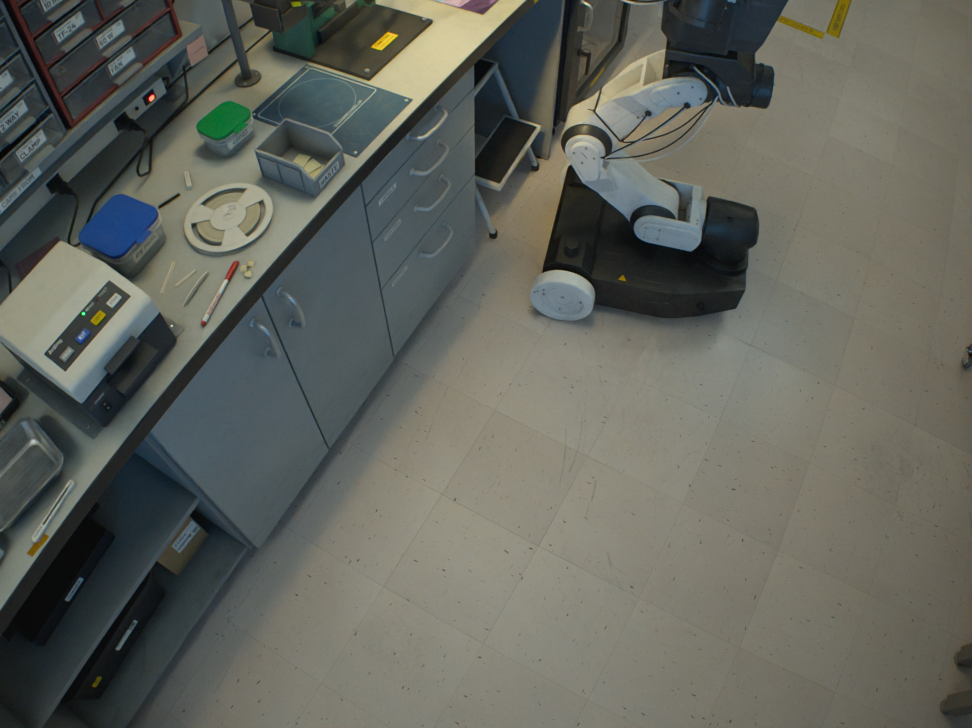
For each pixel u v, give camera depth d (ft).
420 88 5.017
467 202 6.814
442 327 7.499
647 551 6.290
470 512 6.487
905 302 7.707
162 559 5.450
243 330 4.384
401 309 6.538
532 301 7.369
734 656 5.788
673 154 8.848
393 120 4.836
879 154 9.000
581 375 7.209
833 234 8.212
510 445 6.824
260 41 5.382
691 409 7.013
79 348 3.339
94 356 3.349
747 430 6.892
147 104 4.582
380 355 6.569
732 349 7.368
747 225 6.775
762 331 7.484
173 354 3.877
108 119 4.366
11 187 3.588
